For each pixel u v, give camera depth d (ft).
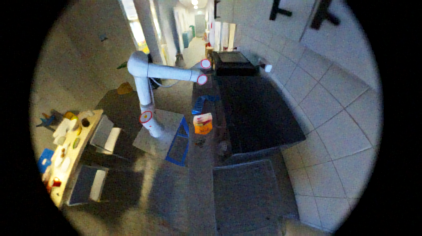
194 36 24.181
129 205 2.664
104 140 2.664
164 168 3.979
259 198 1.103
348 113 0.477
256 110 1.241
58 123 3.229
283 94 1.562
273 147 0.902
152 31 5.169
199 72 1.932
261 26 0.605
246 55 2.939
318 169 0.764
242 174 1.444
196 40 20.981
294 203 0.958
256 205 1.077
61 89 3.452
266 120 1.130
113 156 4.108
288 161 1.376
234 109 1.263
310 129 0.988
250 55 2.664
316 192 0.688
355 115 0.405
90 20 3.113
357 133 0.376
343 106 0.530
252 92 1.483
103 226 1.710
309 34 0.260
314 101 0.916
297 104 1.238
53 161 1.423
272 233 0.731
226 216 1.019
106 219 1.968
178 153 4.485
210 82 3.154
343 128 0.526
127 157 4.174
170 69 1.520
